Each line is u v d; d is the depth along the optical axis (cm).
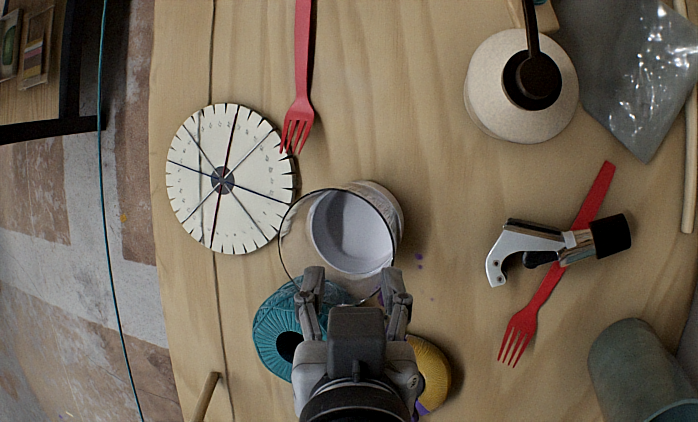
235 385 48.3
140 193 140.0
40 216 162.6
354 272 37.2
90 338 169.1
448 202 36.9
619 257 33.4
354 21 35.5
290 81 38.3
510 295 37.1
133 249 146.7
